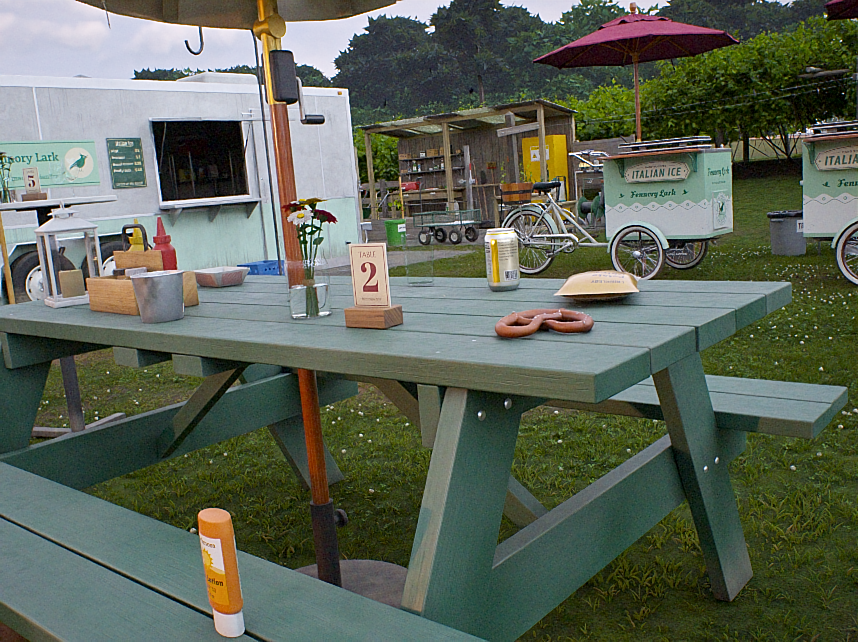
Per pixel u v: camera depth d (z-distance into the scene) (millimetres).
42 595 1125
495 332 1207
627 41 7968
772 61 11358
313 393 1796
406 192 18146
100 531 1339
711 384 1925
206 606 1061
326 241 10894
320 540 1843
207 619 1027
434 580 1025
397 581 1961
